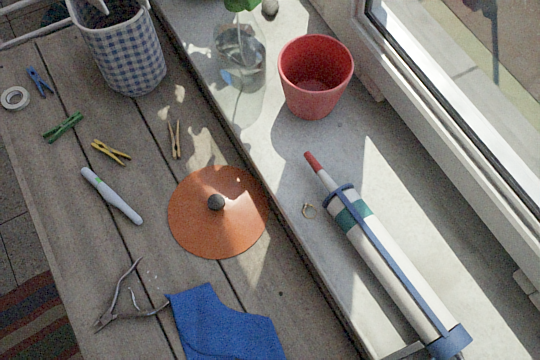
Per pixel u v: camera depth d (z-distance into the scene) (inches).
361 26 27.40
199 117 32.36
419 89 25.20
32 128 31.98
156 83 32.31
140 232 28.92
